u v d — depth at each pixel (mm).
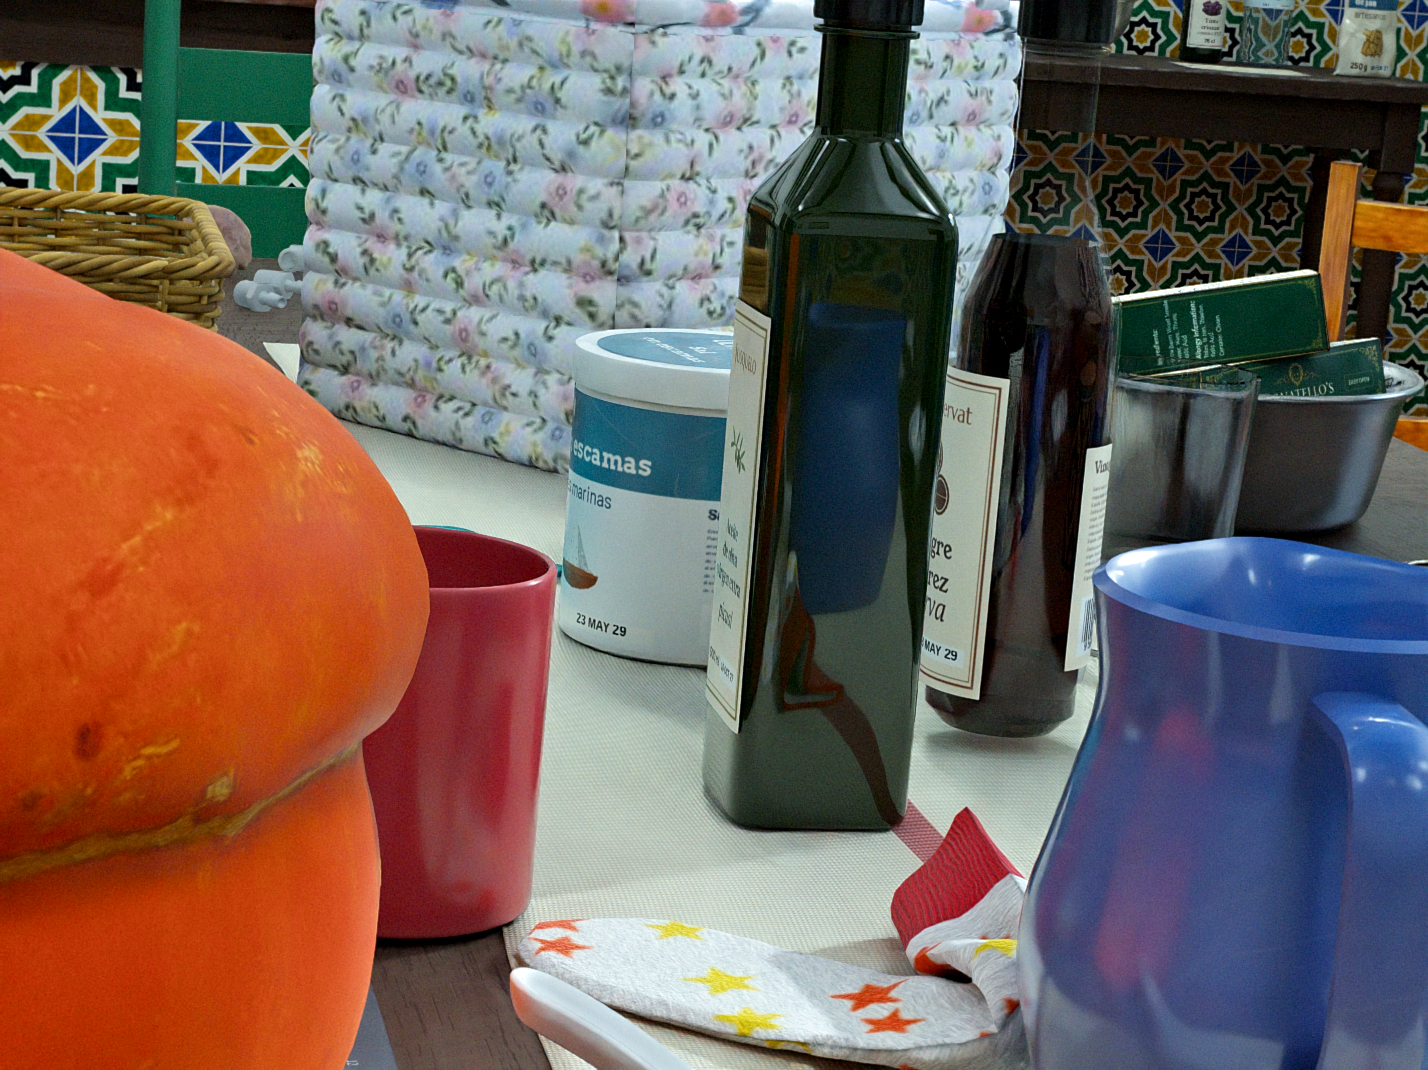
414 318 1564
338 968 583
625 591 1167
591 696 1117
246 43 3223
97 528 509
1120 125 5262
